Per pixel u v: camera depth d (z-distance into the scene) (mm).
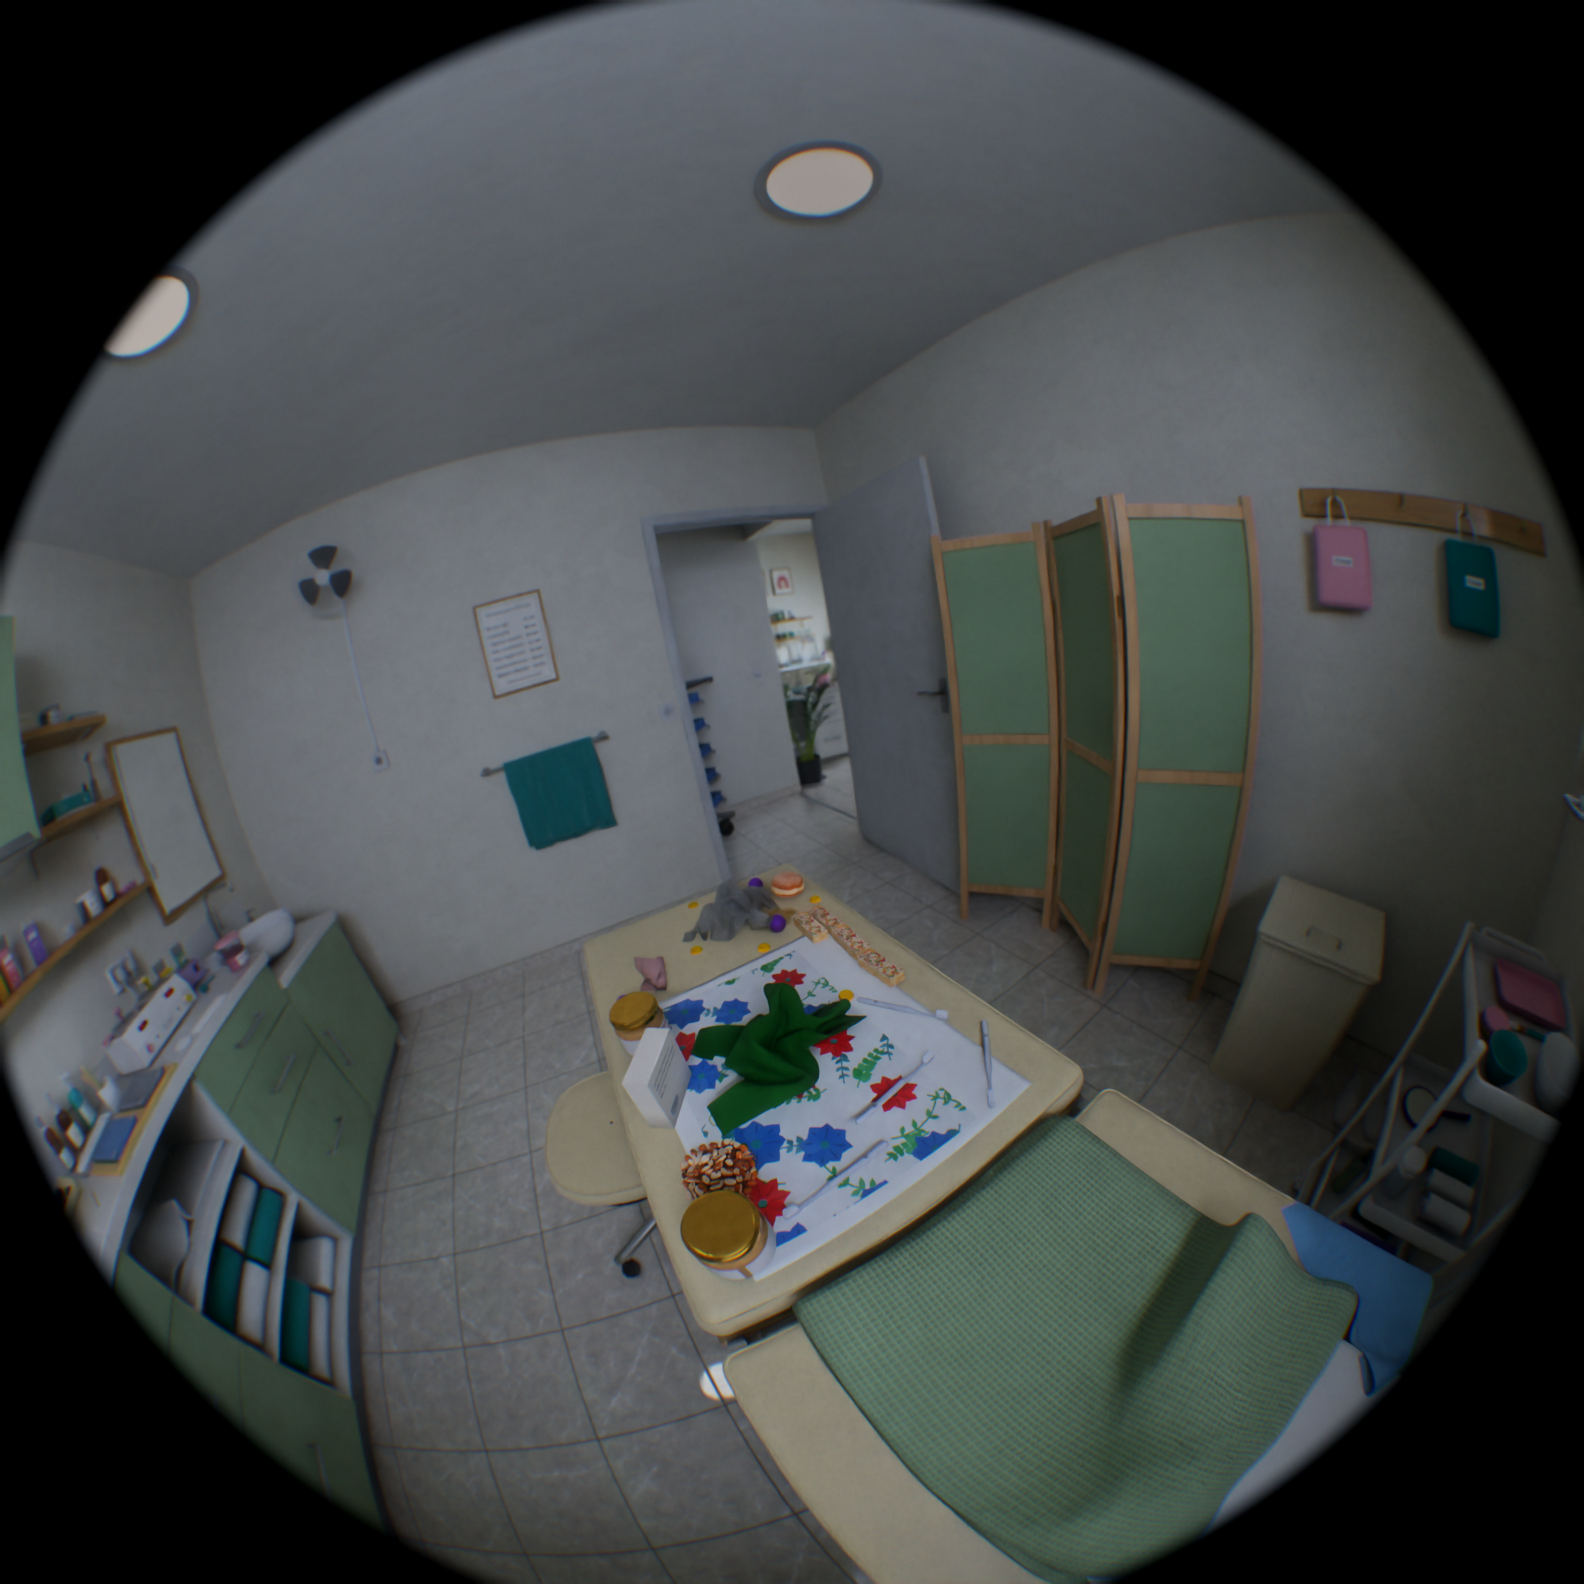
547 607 1954
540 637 1965
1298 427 522
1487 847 330
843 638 2605
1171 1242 300
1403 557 417
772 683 3924
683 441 2002
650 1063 655
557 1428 399
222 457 527
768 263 846
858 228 697
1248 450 694
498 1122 1361
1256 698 915
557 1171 745
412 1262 762
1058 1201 415
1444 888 478
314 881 1642
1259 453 670
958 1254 391
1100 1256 328
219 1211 298
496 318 767
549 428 1588
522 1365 551
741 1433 451
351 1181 868
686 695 2370
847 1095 678
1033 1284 328
